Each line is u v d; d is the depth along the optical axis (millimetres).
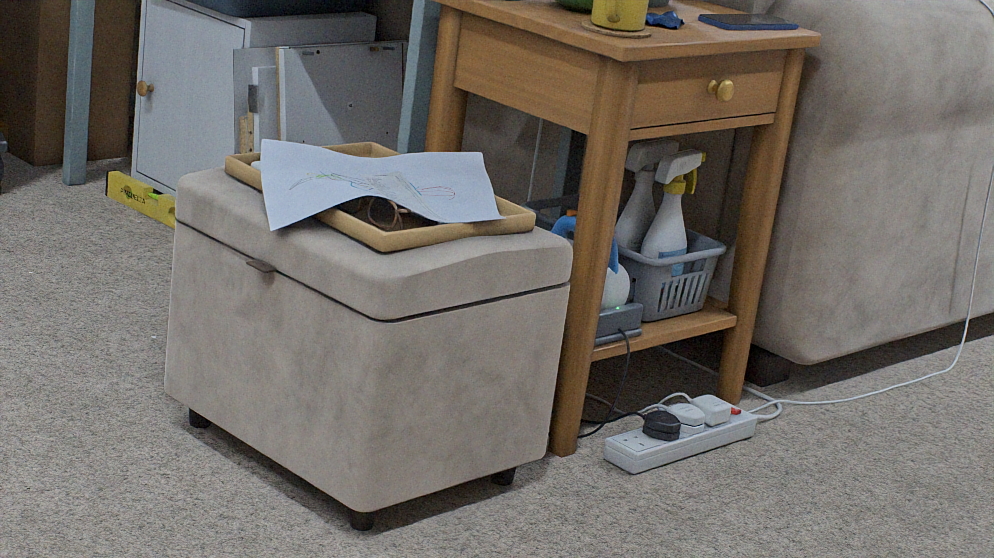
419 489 2242
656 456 2527
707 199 2873
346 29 3308
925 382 3030
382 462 2174
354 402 2154
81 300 2885
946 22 2829
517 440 2355
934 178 2939
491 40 2529
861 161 2762
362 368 2133
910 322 3041
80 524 2160
